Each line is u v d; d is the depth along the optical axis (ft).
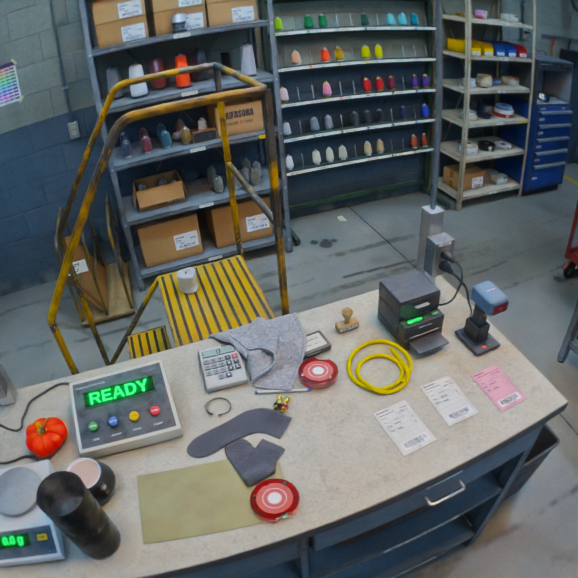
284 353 4.013
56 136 9.284
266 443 3.357
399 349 4.041
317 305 9.523
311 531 2.767
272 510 2.839
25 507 2.661
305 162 11.805
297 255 11.084
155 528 2.804
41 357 8.763
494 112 11.781
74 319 9.725
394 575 4.542
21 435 3.474
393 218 12.227
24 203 9.782
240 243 6.453
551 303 8.883
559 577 4.367
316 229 12.013
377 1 9.946
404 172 12.978
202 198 10.032
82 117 9.290
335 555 3.826
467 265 10.248
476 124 11.039
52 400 3.811
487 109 11.981
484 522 4.639
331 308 4.602
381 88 10.794
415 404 3.543
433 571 4.904
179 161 10.678
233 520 2.850
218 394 3.807
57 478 2.485
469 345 3.948
